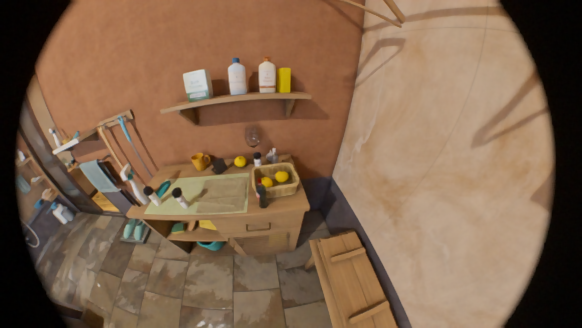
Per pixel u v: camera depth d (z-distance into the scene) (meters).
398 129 0.428
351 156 0.792
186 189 0.575
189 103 0.434
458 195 0.210
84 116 0.327
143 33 0.270
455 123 0.206
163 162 0.724
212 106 0.600
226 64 0.491
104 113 0.397
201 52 0.427
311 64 0.553
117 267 0.558
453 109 0.203
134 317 0.323
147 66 0.375
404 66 0.324
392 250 0.454
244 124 0.699
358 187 0.740
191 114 0.562
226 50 0.450
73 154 0.393
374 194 0.603
